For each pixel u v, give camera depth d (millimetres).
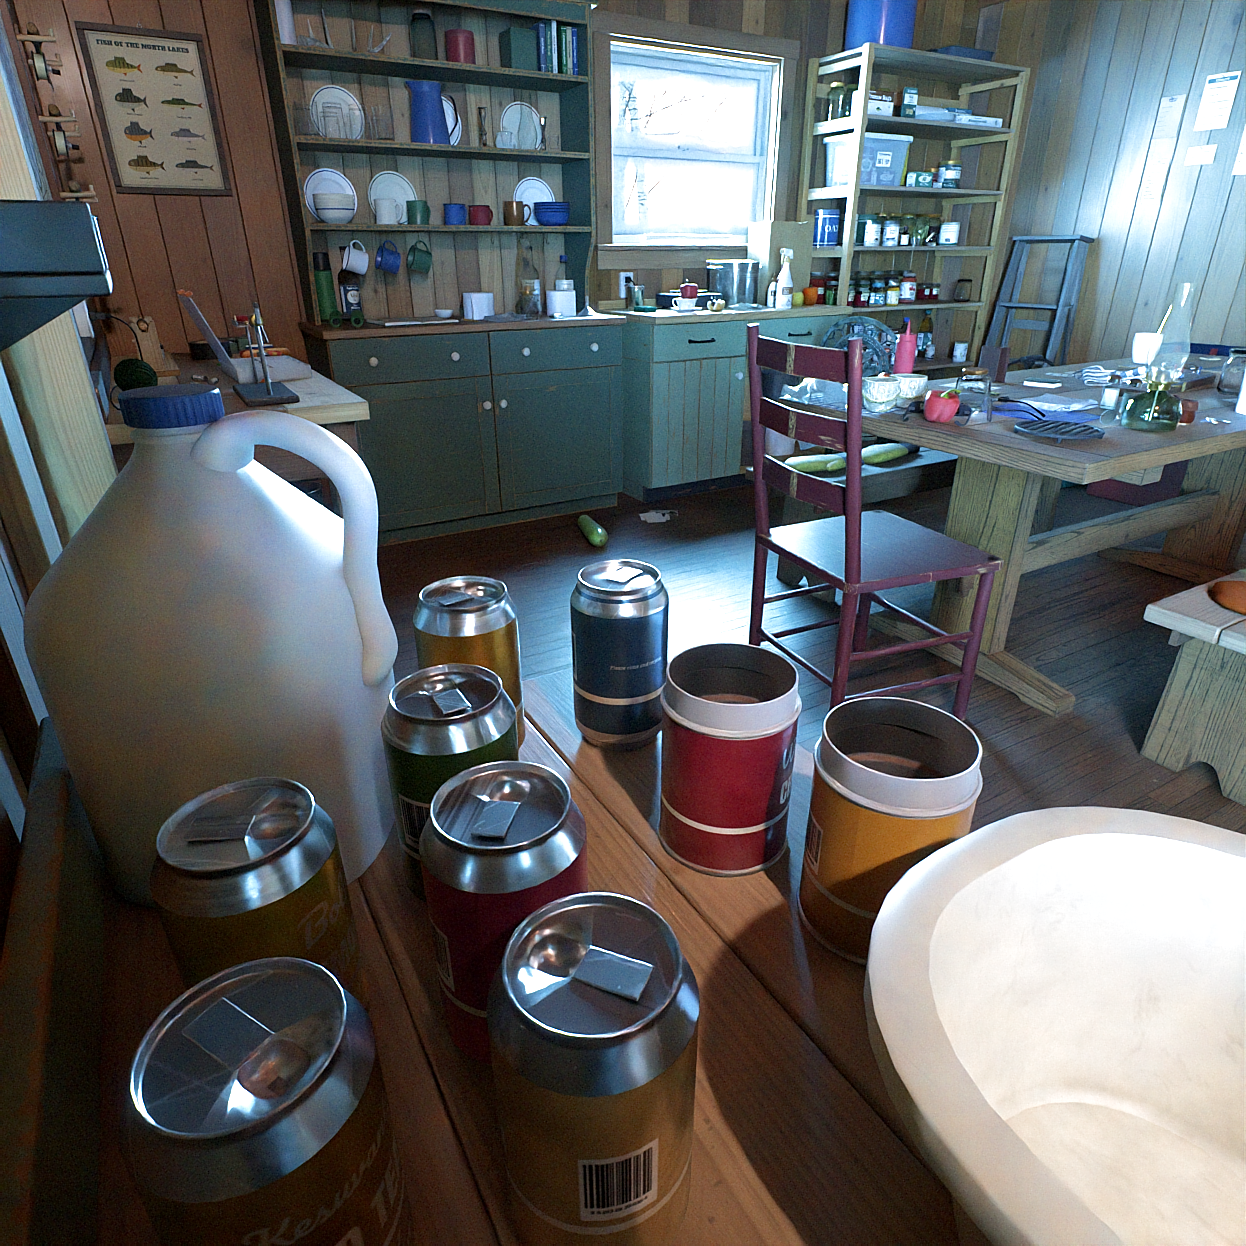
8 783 472
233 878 276
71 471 1406
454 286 3536
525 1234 261
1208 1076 300
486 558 3248
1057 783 1857
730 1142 308
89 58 2670
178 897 276
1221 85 3563
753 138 4135
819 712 2149
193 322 3106
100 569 355
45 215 211
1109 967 309
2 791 456
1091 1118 312
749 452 4168
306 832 295
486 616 481
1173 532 2966
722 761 406
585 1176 231
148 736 369
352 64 2918
